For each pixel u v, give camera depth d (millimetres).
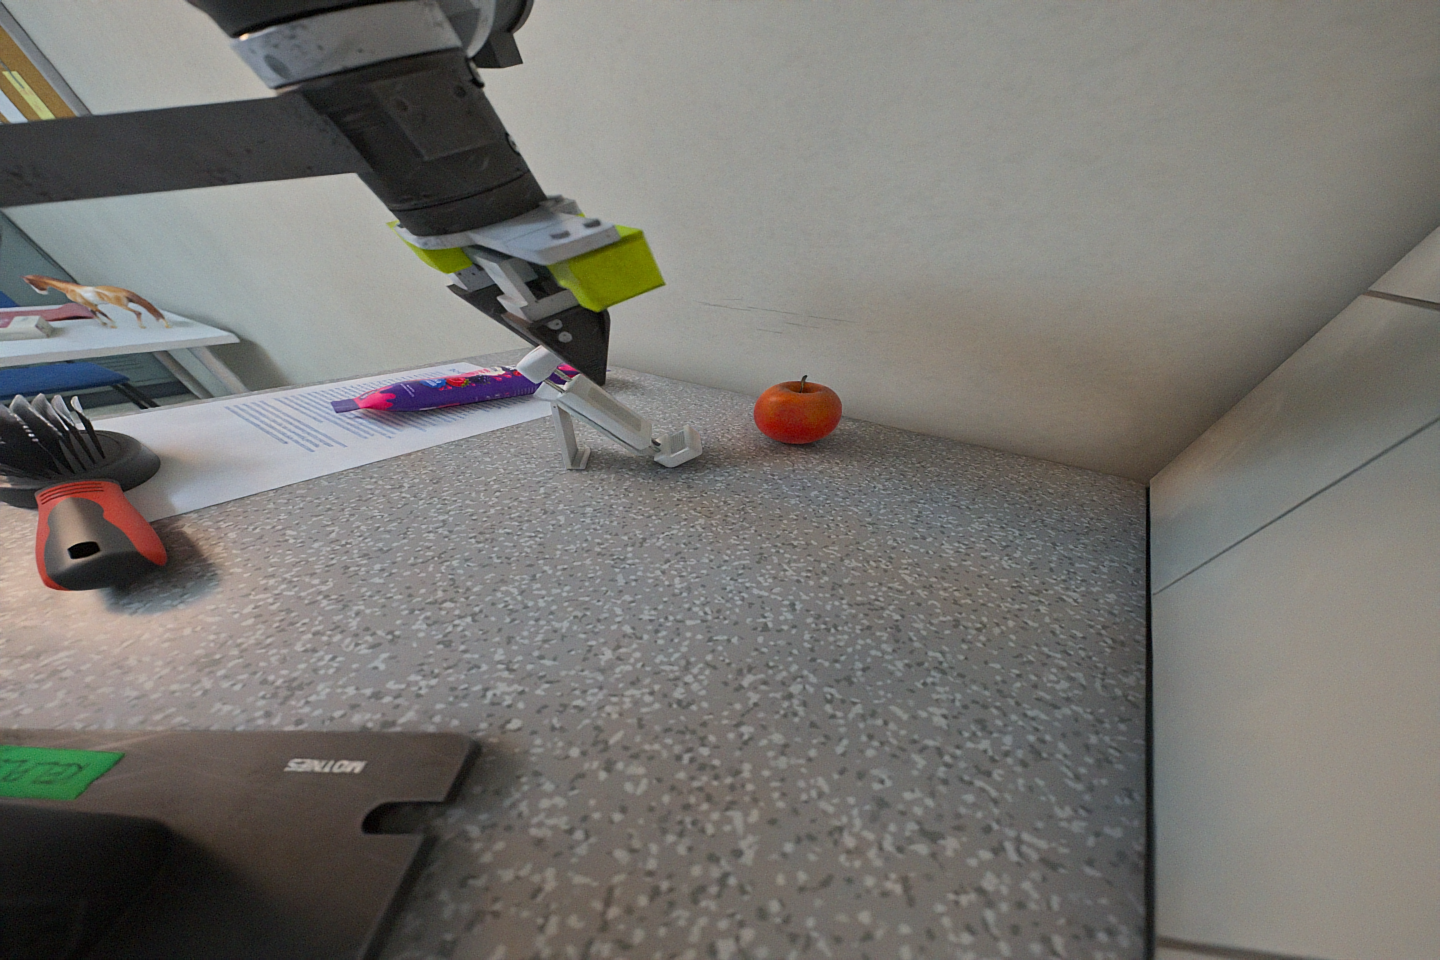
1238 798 102
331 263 668
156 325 1153
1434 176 173
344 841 104
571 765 128
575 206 165
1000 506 262
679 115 294
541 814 117
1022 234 247
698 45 264
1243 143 190
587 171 355
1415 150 172
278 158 127
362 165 139
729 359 408
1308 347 211
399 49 118
